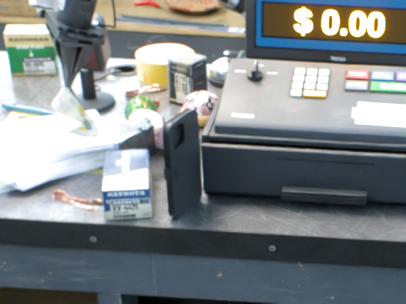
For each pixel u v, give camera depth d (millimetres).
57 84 1993
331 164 1538
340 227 1520
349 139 1539
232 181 1567
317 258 1514
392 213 1565
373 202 1587
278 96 1593
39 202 1560
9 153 1592
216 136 1544
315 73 1635
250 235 1500
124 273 1561
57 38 1580
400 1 1686
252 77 1614
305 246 1504
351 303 1562
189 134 1498
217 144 1542
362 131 1534
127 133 1799
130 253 1540
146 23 4624
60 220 1512
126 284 1572
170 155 1459
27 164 1586
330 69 1654
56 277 1574
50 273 1570
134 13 4755
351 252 1504
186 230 1503
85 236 1521
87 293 1922
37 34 1985
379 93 1603
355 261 1512
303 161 1539
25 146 1617
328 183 1557
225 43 4589
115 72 2042
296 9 1701
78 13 1585
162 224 1511
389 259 1506
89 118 1646
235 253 1519
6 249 1551
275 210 1562
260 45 1728
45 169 1605
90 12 1597
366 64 1732
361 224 1530
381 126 1538
